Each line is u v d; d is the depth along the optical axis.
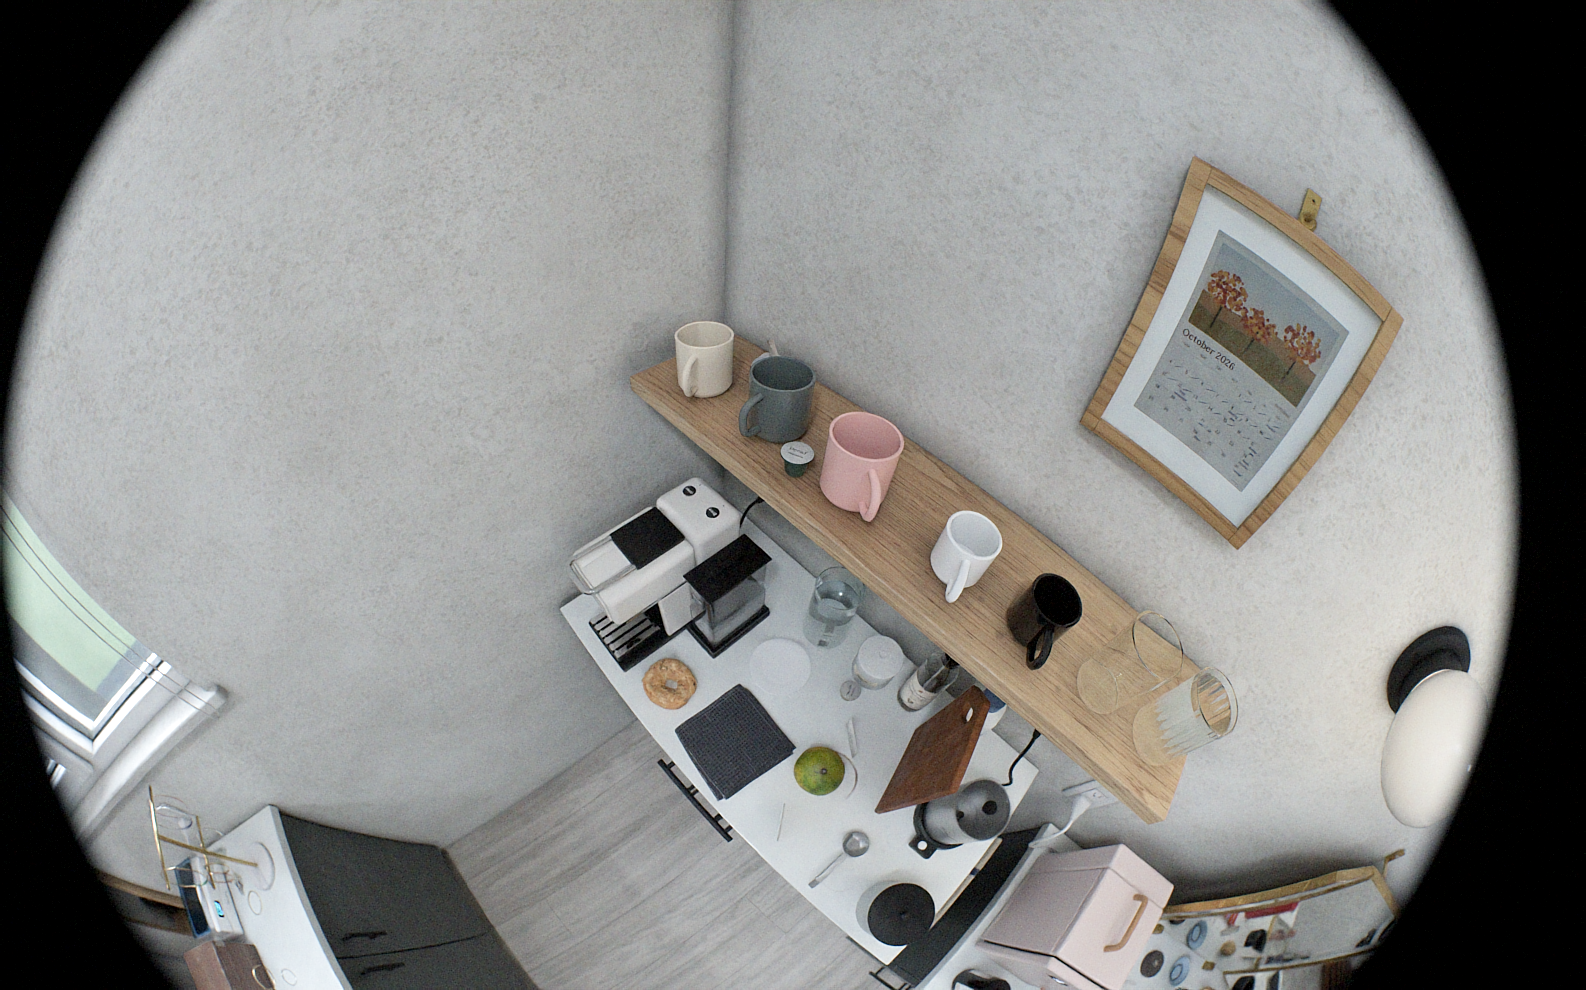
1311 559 0.210
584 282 0.516
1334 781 0.173
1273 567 0.250
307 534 0.394
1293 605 0.235
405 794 0.788
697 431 0.556
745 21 0.359
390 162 0.259
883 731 0.720
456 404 0.485
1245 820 0.305
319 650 0.470
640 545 0.667
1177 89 0.143
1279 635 0.254
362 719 0.593
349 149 0.218
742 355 0.677
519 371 0.528
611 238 0.501
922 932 0.431
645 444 0.780
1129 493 0.367
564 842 1.197
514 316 0.477
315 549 0.412
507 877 1.071
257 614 0.361
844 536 0.459
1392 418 0.105
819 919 1.084
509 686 0.884
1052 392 0.391
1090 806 0.576
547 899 1.047
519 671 0.882
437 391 0.456
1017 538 0.468
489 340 0.471
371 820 0.726
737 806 0.629
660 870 1.176
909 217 0.405
